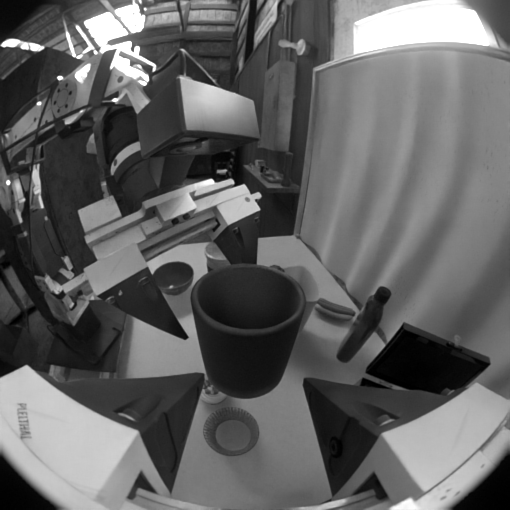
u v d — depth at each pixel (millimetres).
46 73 274
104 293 103
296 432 271
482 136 149
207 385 317
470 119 158
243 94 2498
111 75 93
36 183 184
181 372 371
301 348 446
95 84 91
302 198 827
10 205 144
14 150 103
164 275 600
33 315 1004
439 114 226
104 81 92
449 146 230
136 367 358
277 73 967
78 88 91
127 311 113
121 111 133
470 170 202
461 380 162
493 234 168
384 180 439
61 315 275
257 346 106
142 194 133
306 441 252
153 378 61
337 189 649
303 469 199
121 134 133
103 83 92
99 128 123
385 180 436
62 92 85
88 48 2539
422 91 235
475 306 207
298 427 280
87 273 99
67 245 758
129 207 139
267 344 108
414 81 242
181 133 77
